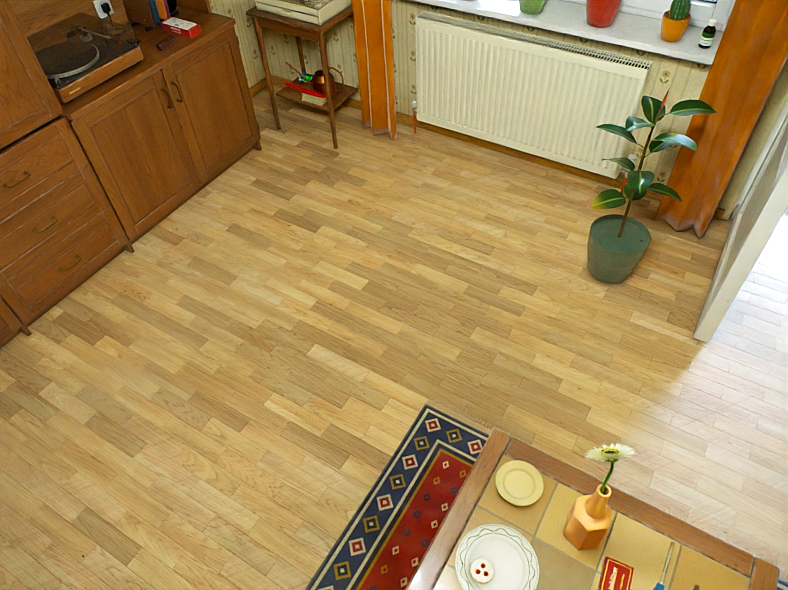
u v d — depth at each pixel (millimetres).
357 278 2820
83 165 2550
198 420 2336
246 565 1966
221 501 2115
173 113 2862
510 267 2835
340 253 2937
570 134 3013
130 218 2871
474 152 3462
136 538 2037
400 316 2656
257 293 2777
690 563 1376
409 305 2697
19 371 2523
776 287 2697
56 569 1978
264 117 3786
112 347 2592
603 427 2259
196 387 2440
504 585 1351
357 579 1921
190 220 3140
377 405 2355
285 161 3463
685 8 2402
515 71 2944
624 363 2450
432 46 3096
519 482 1512
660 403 2320
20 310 2544
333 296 2749
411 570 1934
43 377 2498
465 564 1378
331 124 3408
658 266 2808
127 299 2778
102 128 2565
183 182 3082
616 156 2966
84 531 2059
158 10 2914
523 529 1440
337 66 3682
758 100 2350
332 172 3378
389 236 3007
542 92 2941
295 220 3113
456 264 2860
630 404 2321
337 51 3604
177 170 3017
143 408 2381
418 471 2160
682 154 2686
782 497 2059
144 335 2631
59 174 2470
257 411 2355
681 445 2200
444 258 2890
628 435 2234
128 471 2203
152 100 2733
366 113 3556
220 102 3100
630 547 1404
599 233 2668
